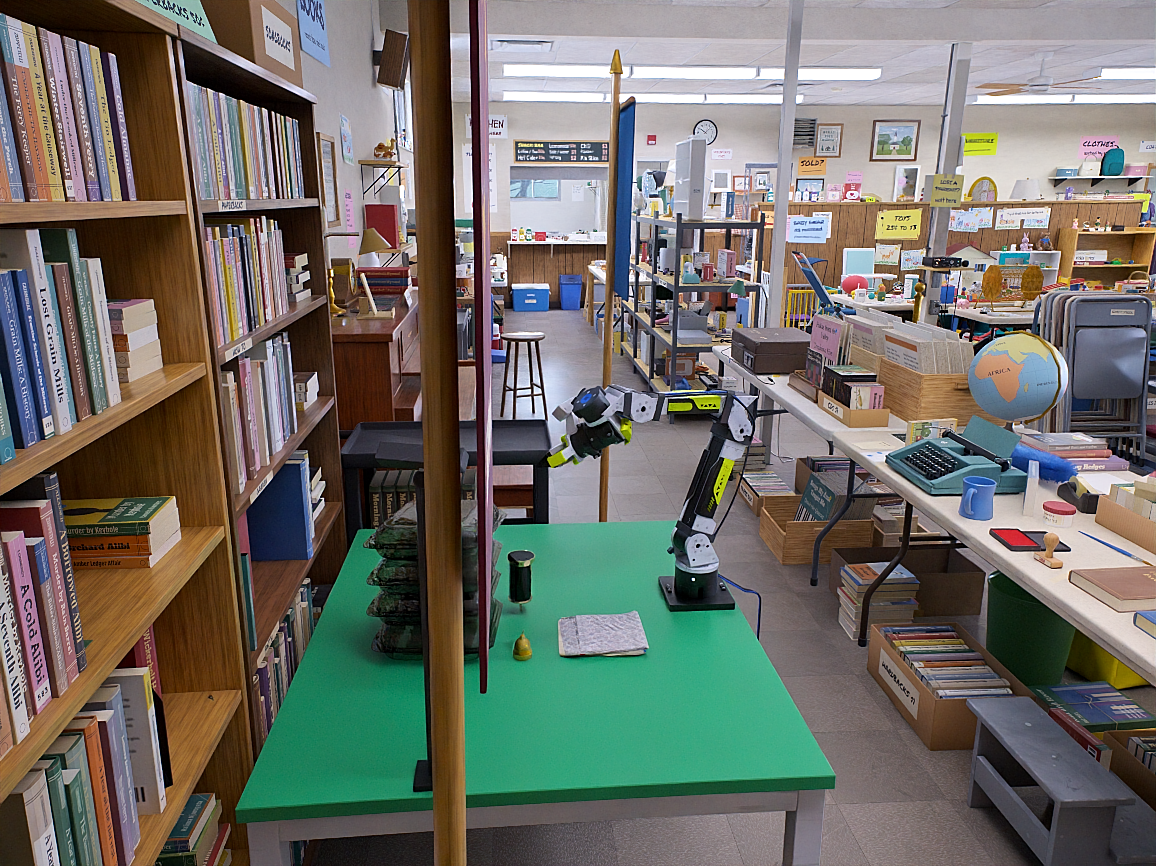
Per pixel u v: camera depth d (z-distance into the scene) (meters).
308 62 3.397
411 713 1.445
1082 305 4.613
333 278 3.406
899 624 2.887
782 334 4.251
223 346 1.448
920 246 9.703
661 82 9.299
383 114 5.483
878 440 2.996
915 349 3.143
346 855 2.102
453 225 0.568
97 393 1.002
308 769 1.308
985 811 2.270
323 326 2.218
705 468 1.809
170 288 1.280
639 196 7.959
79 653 0.961
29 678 0.879
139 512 1.252
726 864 2.078
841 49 7.239
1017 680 2.568
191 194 1.285
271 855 1.263
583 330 10.196
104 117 1.041
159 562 1.247
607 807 1.293
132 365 1.176
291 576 1.889
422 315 0.578
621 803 1.293
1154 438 4.902
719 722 1.425
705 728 1.409
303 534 1.957
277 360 1.789
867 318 3.667
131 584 1.178
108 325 1.035
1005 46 7.193
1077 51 7.503
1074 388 4.645
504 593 1.877
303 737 1.384
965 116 11.966
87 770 0.999
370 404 2.798
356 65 4.513
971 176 12.194
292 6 3.166
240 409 1.565
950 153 5.986
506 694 1.500
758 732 1.400
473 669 1.578
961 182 6.044
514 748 1.356
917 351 3.130
